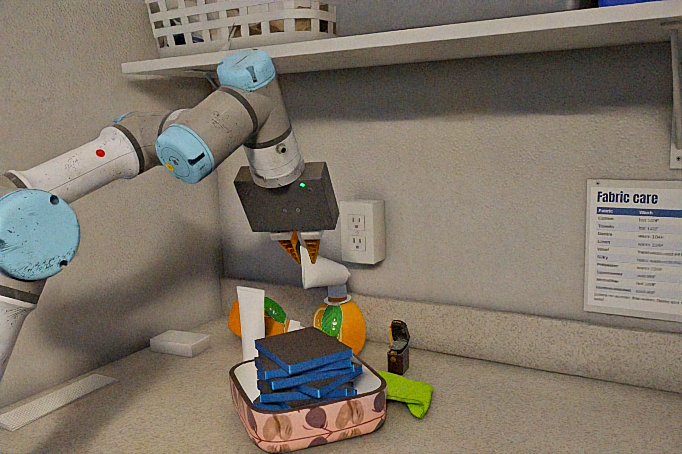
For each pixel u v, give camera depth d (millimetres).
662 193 933
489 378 1036
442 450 819
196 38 1077
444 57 1028
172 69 1055
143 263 1230
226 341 1259
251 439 866
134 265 1211
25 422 935
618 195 965
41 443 876
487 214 1085
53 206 519
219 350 1211
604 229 984
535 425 874
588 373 1018
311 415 812
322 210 798
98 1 1109
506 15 762
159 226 1259
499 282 1093
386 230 1194
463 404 946
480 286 1113
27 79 1005
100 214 1138
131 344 1215
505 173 1057
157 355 1197
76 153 664
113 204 1161
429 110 1110
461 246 1119
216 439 870
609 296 996
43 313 1052
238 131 669
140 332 1233
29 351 1034
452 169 1105
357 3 863
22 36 994
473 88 1062
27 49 1002
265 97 694
